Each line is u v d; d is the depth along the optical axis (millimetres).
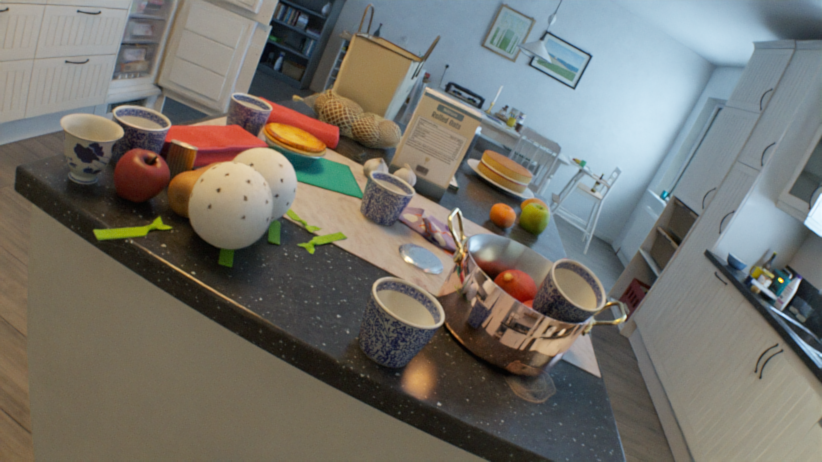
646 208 5162
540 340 576
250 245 603
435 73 5654
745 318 2146
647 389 2809
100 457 678
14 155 1959
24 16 1693
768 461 1558
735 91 3206
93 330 579
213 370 554
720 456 1840
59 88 2134
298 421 554
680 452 2207
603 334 3273
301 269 610
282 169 618
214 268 528
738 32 3466
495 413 523
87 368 608
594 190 4843
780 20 2682
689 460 2107
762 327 1991
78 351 600
